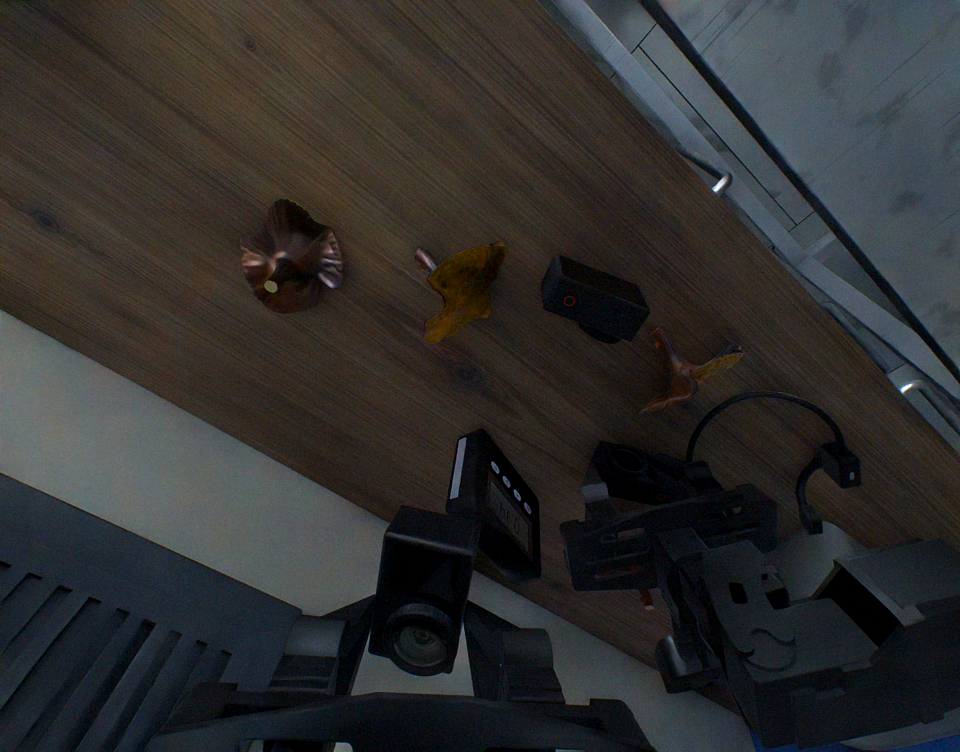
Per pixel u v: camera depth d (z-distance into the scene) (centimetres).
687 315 36.9
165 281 38.9
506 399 43.0
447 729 13.7
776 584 26.4
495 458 44.3
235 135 32.2
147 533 38.5
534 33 27.7
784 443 43.3
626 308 32.2
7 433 36.7
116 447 41.1
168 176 34.1
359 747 13.4
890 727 21.8
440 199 33.5
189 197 34.8
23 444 36.9
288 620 22.5
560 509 50.7
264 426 47.3
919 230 44.8
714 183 115.0
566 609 61.3
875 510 47.1
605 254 34.7
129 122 32.2
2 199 36.1
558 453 46.2
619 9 97.9
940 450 42.3
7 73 31.1
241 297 39.2
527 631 18.8
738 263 34.3
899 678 20.9
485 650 20.3
